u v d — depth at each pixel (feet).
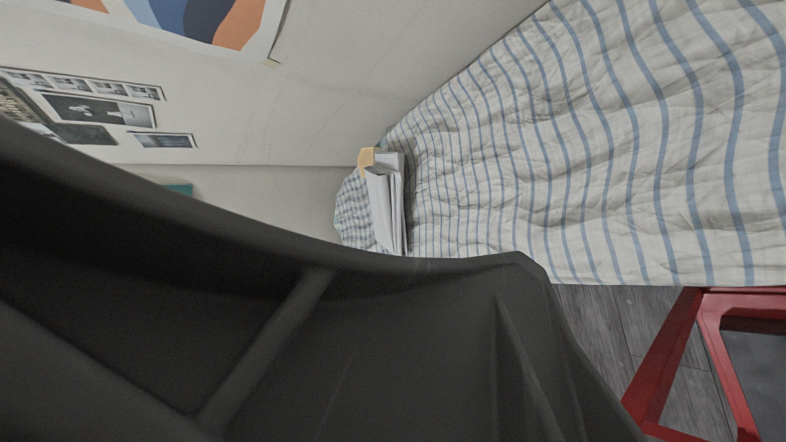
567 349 0.201
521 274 0.247
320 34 1.266
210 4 1.009
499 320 0.180
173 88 1.455
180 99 1.558
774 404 1.711
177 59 1.263
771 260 0.680
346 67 1.537
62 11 0.946
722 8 0.717
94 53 1.150
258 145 2.380
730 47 0.711
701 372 2.655
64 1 0.916
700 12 0.749
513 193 1.247
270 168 2.939
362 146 2.876
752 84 0.687
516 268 0.250
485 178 1.367
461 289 0.189
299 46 1.317
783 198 0.663
